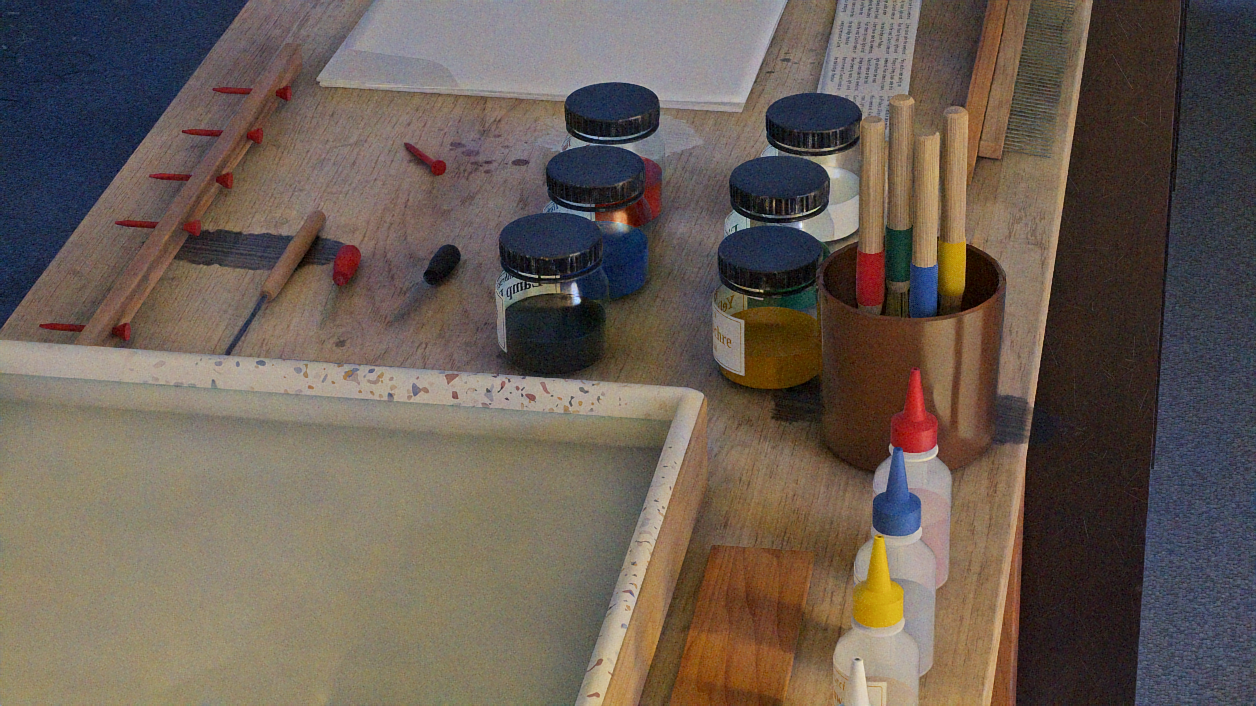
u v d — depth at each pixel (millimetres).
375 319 1903
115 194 2064
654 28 2273
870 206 1686
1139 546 2772
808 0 2330
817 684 1556
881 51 2235
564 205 1889
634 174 1889
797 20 2297
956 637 1590
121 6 4614
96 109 4292
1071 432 2729
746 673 1554
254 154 2114
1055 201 2026
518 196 2049
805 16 2303
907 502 1521
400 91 2200
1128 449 2727
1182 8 3142
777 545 1670
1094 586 2800
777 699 1534
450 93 2193
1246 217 3930
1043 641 2837
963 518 1690
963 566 1648
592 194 1879
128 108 4293
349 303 1922
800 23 2292
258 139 2112
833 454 1752
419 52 2248
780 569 1636
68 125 4248
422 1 2330
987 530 1679
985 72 2167
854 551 1663
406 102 2184
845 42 2251
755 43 2244
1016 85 2187
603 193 1878
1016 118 2139
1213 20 4482
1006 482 1721
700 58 2226
